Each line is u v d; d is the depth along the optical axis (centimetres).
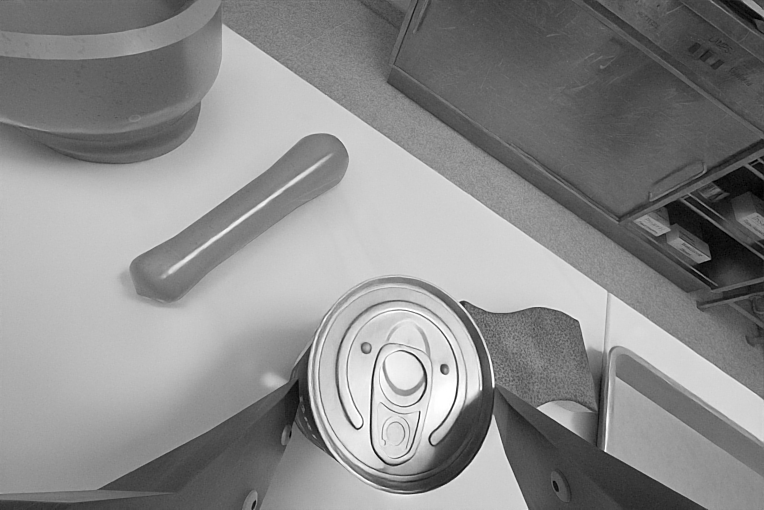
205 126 23.7
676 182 143.2
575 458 7.1
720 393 29.5
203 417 15.9
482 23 132.3
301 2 182.4
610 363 23.8
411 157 29.8
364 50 182.0
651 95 125.3
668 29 107.8
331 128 28.0
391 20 203.9
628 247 178.2
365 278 22.5
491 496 18.8
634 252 178.7
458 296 24.5
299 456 16.5
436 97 166.0
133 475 6.4
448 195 29.2
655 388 25.5
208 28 16.0
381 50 187.9
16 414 13.8
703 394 28.7
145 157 20.5
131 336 16.4
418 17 142.0
